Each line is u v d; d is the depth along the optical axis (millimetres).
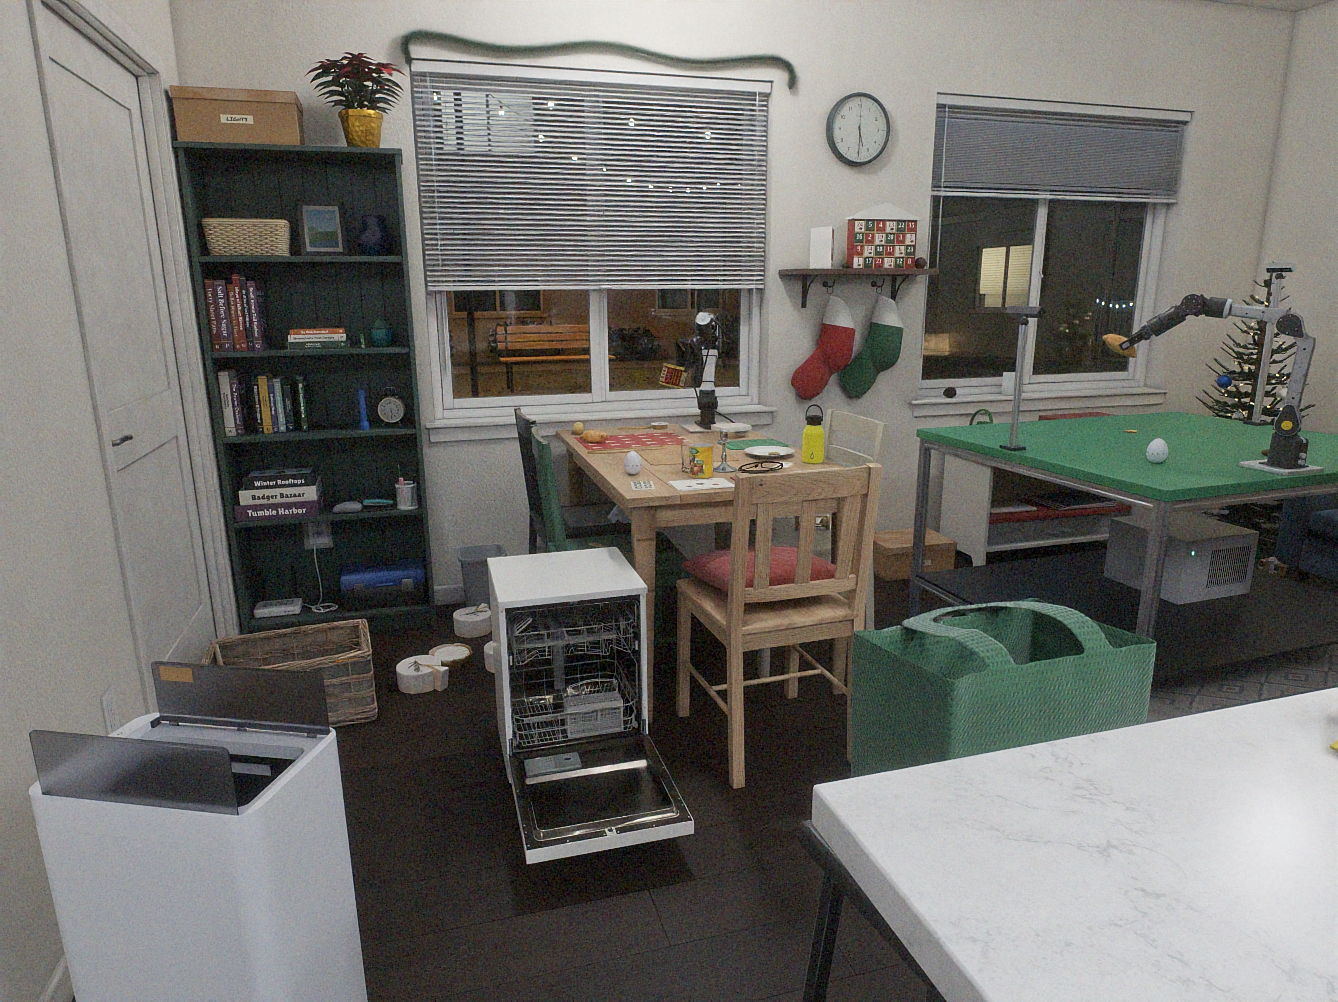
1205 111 4197
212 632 3105
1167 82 4097
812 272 3628
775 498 2108
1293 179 4295
